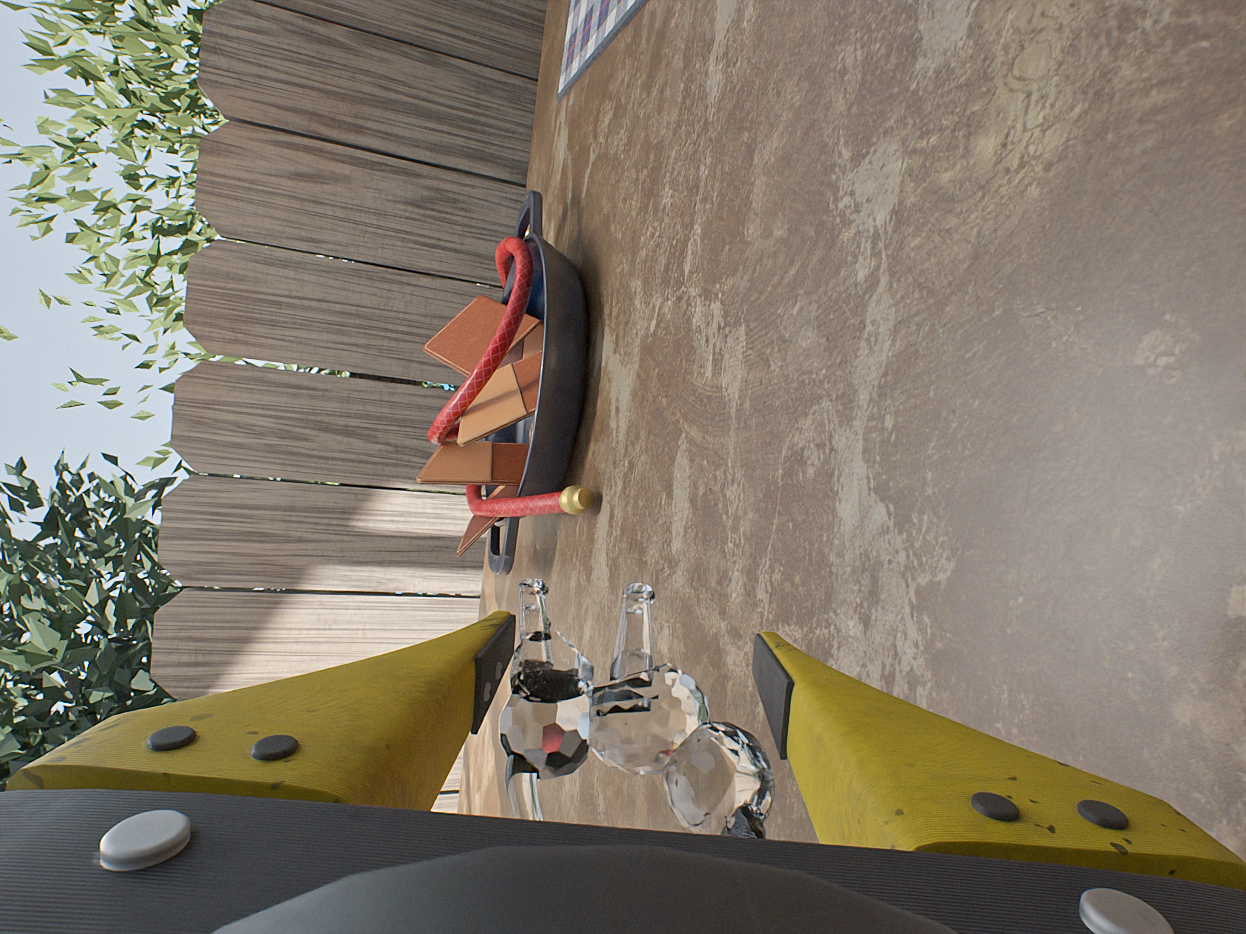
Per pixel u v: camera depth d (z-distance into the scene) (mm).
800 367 260
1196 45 137
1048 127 168
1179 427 134
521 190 972
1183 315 135
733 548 295
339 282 902
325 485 919
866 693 104
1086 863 64
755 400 289
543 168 775
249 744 72
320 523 921
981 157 187
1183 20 140
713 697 299
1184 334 135
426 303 941
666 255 399
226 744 72
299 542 914
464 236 951
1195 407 132
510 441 718
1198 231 134
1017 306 172
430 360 950
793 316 268
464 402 550
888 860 55
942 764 79
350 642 947
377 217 912
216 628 889
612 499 448
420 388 950
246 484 886
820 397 246
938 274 198
